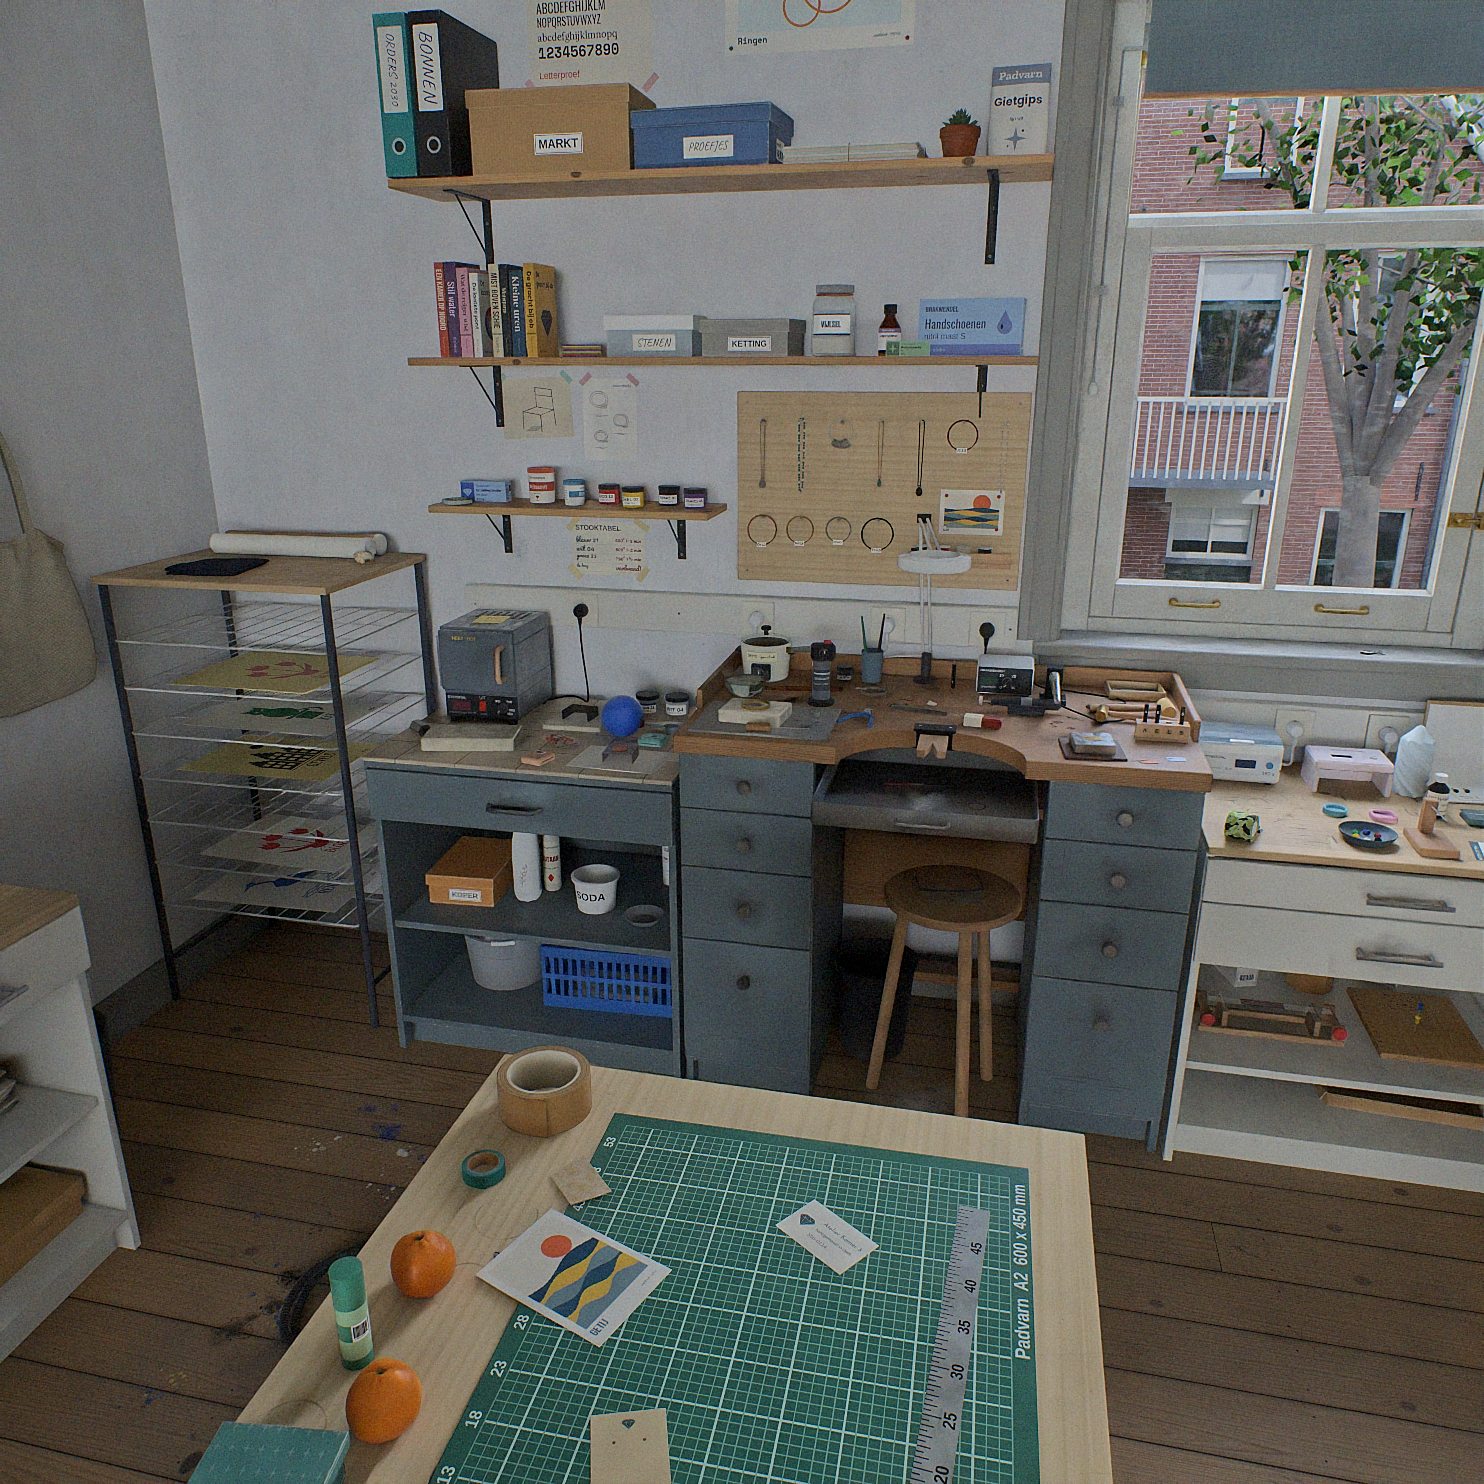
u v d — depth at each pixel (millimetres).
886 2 2485
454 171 2532
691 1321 1012
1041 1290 1048
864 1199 1157
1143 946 2399
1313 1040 2525
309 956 3416
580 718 2925
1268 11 2390
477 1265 1079
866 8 2497
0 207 2496
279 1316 2136
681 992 2745
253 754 3129
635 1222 1127
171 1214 2391
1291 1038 2535
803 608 2906
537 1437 903
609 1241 1102
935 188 2577
